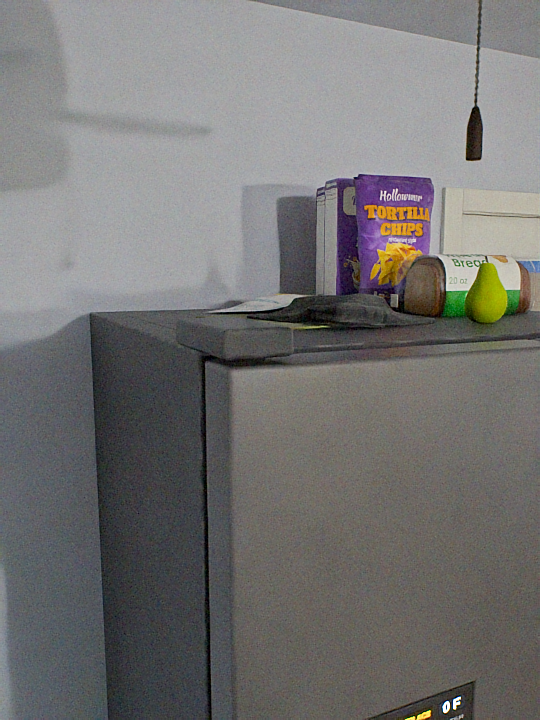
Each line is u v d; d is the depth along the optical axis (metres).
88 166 1.346
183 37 1.396
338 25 1.554
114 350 1.090
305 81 1.536
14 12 1.248
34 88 1.282
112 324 1.093
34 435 1.372
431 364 0.657
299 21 1.509
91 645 1.492
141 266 1.424
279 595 0.614
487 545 0.728
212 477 0.622
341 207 1.325
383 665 0.684
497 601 0.748
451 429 0.681
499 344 0.745
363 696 0.677
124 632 1.184
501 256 1.216
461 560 0.713
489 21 1.572
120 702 1.288
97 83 1.332
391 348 0.708
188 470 0.701
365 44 1.593
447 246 1.770
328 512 0.626
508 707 0.782
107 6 1.321
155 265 1.437
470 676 0.745
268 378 0.577
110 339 1.121
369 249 1.258
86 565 1.461
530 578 0.768
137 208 1.403
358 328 0.916
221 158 1.471
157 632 0.909
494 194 1.818
